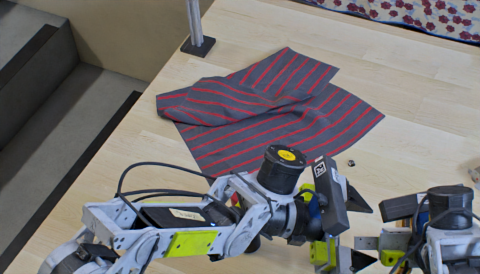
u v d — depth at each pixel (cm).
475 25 170.4
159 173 155.8
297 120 162.2
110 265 95.8
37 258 144.7
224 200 117.1
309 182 151.6
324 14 183.8
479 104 161.6
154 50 237.5
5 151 234.6
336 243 121.6
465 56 171.1
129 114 167.1
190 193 111.0
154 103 168.7
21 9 250.4
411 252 107.0
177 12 221.0
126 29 236.7
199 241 104.5
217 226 108.6
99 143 233.7
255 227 112.5
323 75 170.3
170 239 100.4
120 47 244.2
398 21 179.5
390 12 178.1
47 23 244.8
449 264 107.3
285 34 180.2
